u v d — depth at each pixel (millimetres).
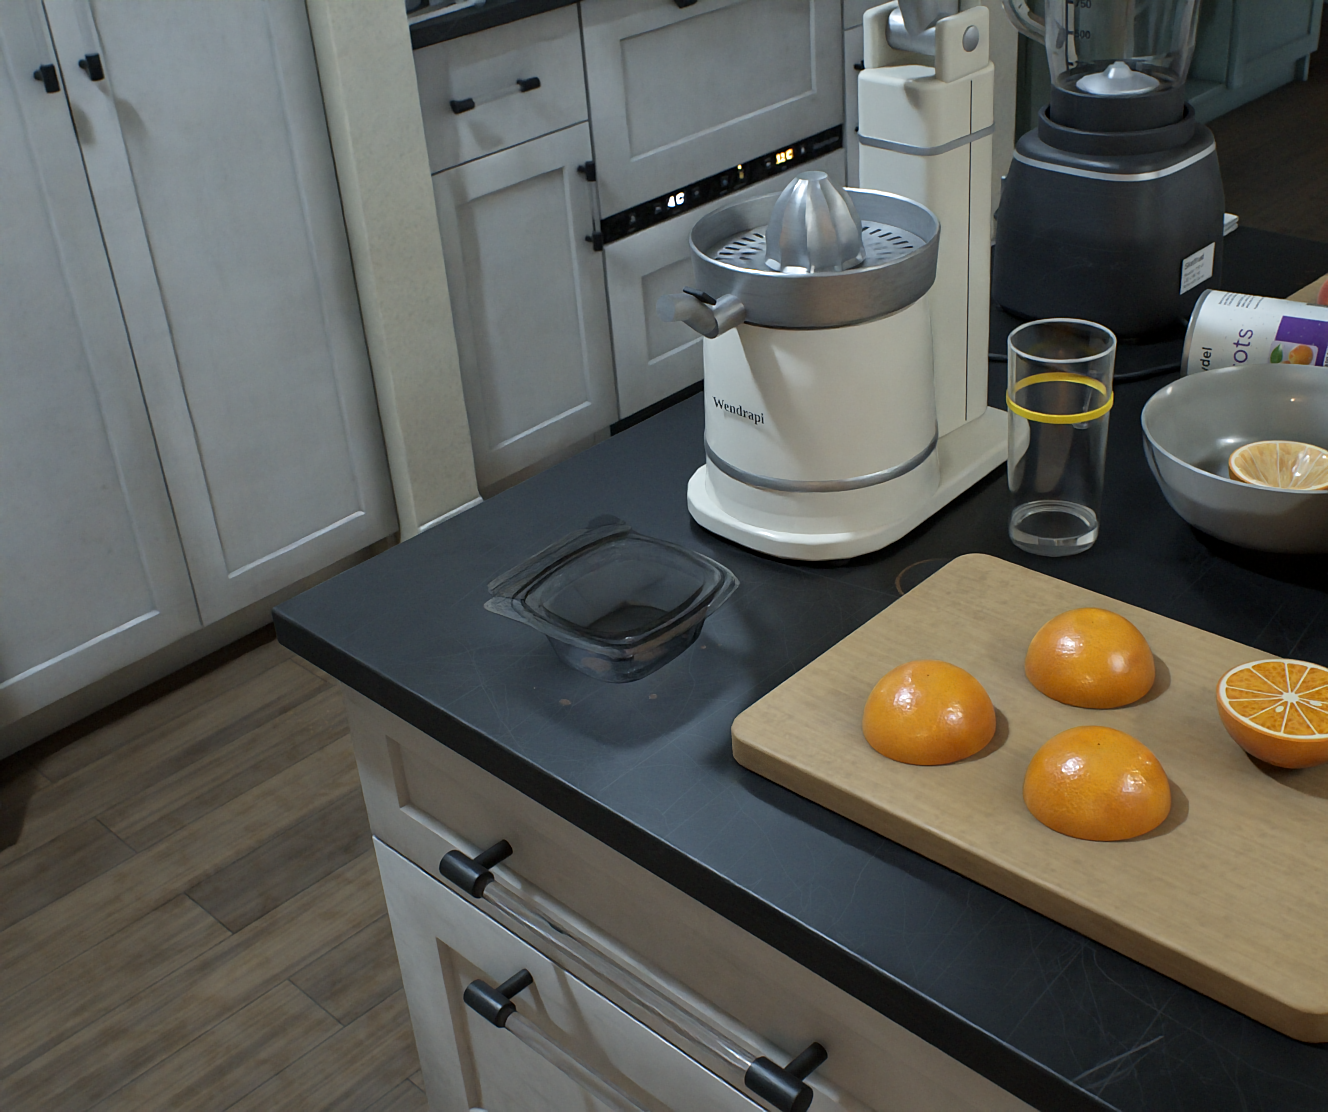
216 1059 2046
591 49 2898
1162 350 1404
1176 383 1179
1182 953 789
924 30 1122
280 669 2774
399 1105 1963
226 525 2683
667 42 3028
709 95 3145
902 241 1167
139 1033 2093
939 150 1132
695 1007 1012
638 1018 1069
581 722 1016
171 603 2648
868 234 1161
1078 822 856
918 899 862
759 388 1107
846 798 911
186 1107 1985
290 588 2909
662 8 2984
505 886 1127
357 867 2332
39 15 2212
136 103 2353
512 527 1229
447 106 2722
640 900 1020
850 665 1007
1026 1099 779
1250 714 881
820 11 3277
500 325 2959
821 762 929
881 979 822
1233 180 4438
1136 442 1268
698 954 997
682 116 3113
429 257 2730
